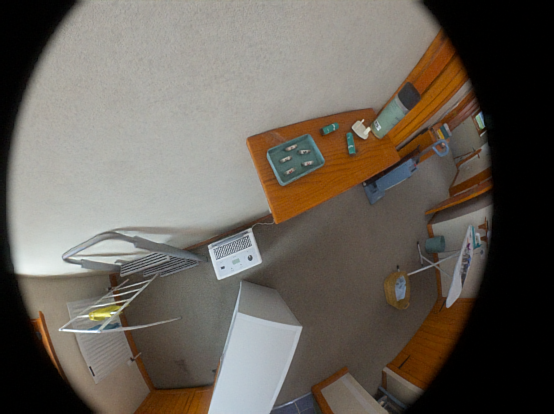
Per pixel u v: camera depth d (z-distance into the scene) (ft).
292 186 0.891
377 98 0.997
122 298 4.193
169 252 2.430
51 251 0.907
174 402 2.605
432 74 1.348
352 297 4.393
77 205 0.699
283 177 0.895
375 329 3.993
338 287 4.504
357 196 5.317
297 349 3.981
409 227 5.007
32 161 0.262
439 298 3.779
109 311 2.098
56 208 0.574
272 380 1.844
